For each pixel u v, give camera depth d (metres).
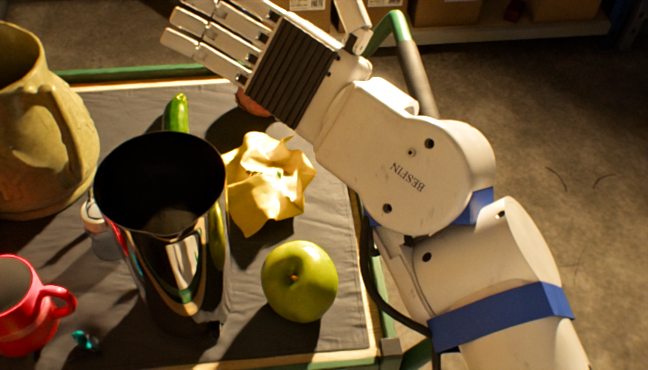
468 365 0.437
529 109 2.315
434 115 0.842
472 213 0.440
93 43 2.494
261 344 0.754
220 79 1.047
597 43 2.545
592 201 2.051
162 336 0.757
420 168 0.430
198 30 0.541
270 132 0.973
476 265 0.435
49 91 0.708
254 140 0.897
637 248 1.940
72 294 0.720
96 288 0.796
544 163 2.150
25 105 0.749
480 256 0.435
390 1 2.275
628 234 1.972
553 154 2.177
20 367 0.728
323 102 0.508
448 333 0.440
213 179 0.669
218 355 0.744
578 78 2.428
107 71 1.026
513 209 0.459
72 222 0.858
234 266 0.820
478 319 0.429
